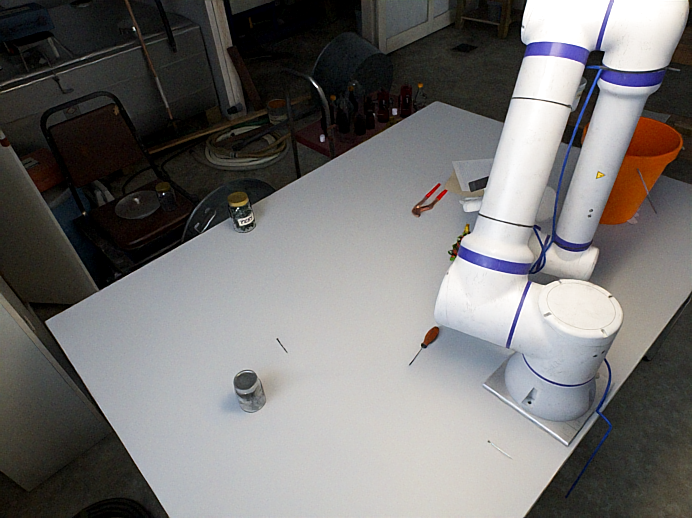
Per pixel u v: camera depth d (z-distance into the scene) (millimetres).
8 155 1938
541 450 1063
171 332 1397
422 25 5173
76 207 2550
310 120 4106
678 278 1390
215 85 4100
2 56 3372
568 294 992
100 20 3833
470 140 2035
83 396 1921
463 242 1061
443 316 1081
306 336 1345
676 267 1421
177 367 1305
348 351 1297
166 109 3841
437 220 1668
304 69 4927
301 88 4596
